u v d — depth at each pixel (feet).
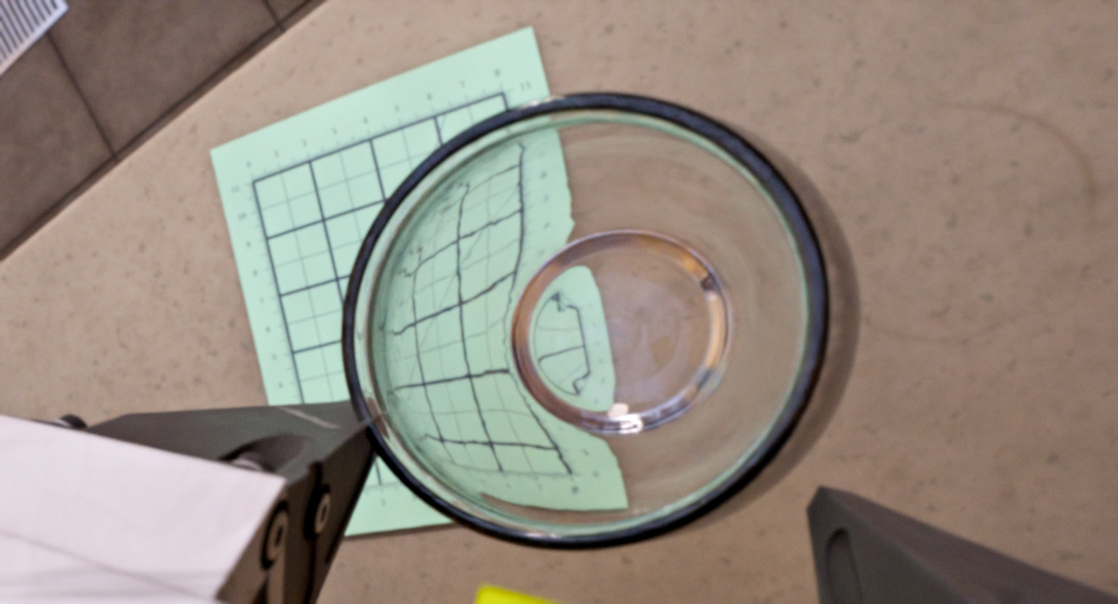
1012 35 0.546
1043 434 0.590
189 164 1.004
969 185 0.586
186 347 1.064
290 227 0.944
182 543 0.227
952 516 0.644
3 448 0.286
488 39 0.787
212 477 0.253
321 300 0.944
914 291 0.629
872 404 0.668
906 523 0.267
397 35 0.835
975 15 0.556
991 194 0.578
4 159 3.744
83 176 3.533
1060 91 0.537
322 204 0.917
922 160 0.602
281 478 0.248
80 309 1.142
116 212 1.076
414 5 0.818
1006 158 0.566
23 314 1.199
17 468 0.273
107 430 0.313
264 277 0.976
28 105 3.606
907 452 0.658
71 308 1.150
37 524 0.243
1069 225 0.552
